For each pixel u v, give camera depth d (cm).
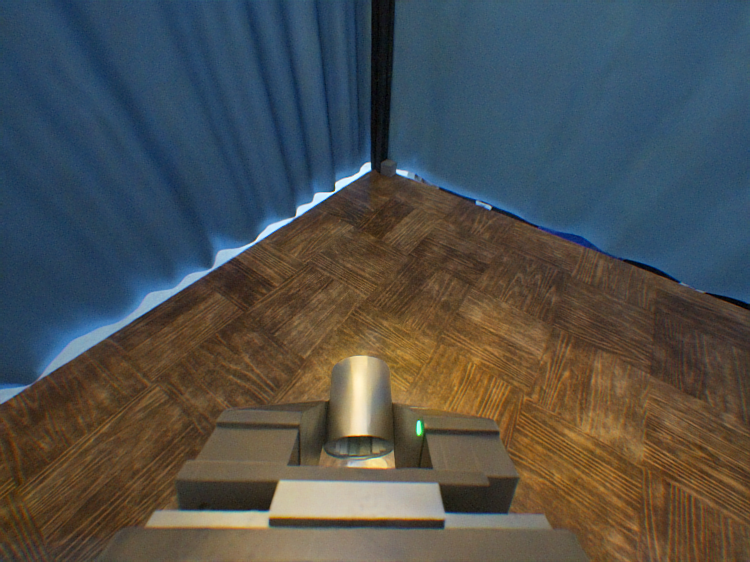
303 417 9.4
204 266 61.2
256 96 53.7
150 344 50.4
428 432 9.2
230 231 63.4
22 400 43.6
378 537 6.0
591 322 58.0
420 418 9.8
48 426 41.5
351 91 73.9
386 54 70.1
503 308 59.3
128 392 45.0
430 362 50.7
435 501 6.8
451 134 77.2
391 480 7.2
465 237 73.7
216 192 56.4
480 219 79.1
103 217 44.5
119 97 39.5
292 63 58.7
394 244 70.7
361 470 7.4
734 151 50.8
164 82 42.5
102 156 41.6
